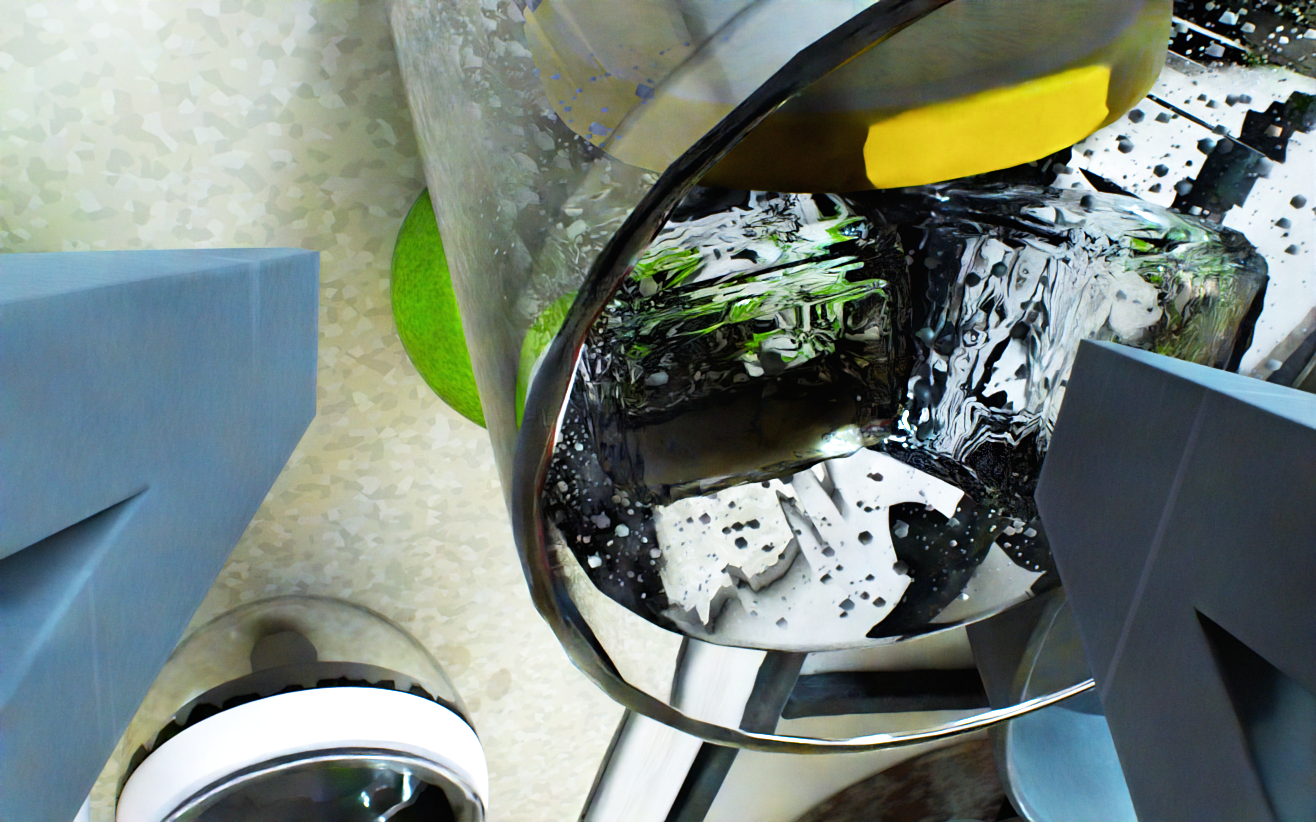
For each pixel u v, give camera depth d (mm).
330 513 282
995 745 314
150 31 206
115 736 54
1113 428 63
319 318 250
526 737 354
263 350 63
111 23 203
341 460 273
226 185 227
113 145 216
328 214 237
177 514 57
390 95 226
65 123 211
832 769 452
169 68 211
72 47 204
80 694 51
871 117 93
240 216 231
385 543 292
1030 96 94
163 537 56
